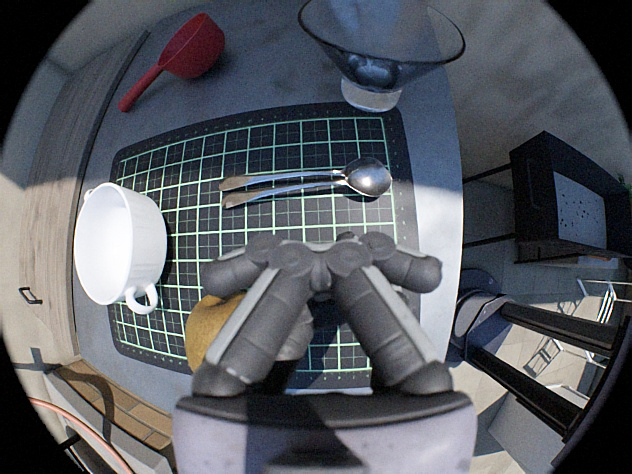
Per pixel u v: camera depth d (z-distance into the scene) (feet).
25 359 0.621
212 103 0.656
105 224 0.541
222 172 0.622
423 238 0.584
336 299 0.248
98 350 0.630
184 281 0.608
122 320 0.617
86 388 1.048
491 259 3.052
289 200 0.603
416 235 0.576
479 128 1.814
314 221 0.595
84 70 0.755
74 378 1.054
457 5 0.642
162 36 0.731
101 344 0.630
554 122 1.182
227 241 0.607
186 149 0.638
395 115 0.602
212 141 0.633
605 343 0.698
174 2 0.687
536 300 2.916
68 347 0.602
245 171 0.617
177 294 0.607
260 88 0.647
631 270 2.301
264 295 0.222
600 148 1.021
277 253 0.270
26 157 0.718
